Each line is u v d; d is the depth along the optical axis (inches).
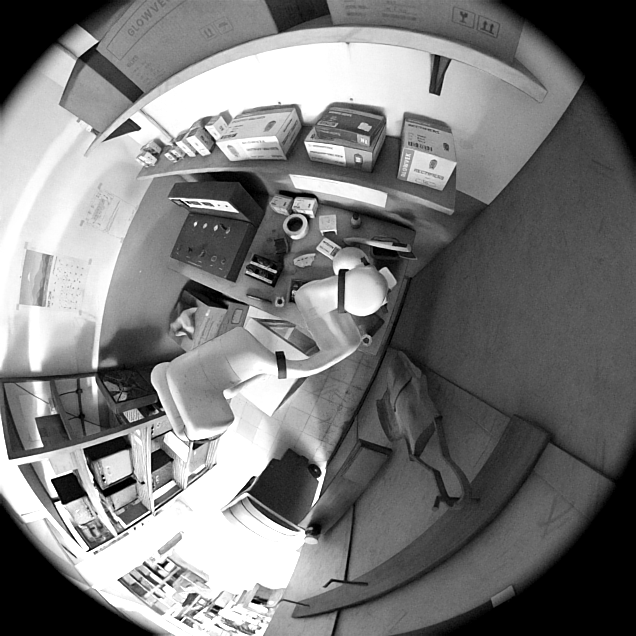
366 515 15.37
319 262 35.32
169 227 43.83
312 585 8.80
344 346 12.08
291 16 2.71
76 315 25.53
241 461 67.19
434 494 9.06
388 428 22.08
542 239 7.33
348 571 8.14
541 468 2.60
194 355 10.85
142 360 47.39
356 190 28.11
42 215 12.47
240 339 11.24
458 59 2.06
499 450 5.72
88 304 28.22
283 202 35.19
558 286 5.67
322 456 60.16
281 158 17.57
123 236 32.33
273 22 2.68
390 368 30.88
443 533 4.74
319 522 20.76
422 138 10.62
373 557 8.00
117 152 21.57
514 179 10.39
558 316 5.41
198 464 60.06
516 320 9.59
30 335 14.16
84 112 5.84
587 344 2.85
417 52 5.08
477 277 17.55
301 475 51.38
